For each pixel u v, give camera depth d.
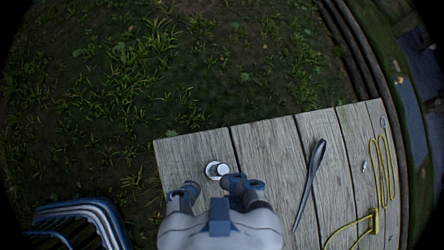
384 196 0.456
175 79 1.150
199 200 0.328
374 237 0.413
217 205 0.148
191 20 1.278
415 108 1.367
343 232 0.387
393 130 1.216
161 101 1.100
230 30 1.341
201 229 0.141
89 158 0.921
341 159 0.429
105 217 0.725
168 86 1.130
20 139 0.788
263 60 1.348
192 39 1.243
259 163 0.372
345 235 0.387
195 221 0.153
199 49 1.237
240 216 0.159
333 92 1.471
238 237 0.134
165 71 1.145
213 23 1.319
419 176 1.154
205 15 1.322
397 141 1.186
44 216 0.590
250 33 1.382
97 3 1.128
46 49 0.952
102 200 0.791
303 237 0.359
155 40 1.176
